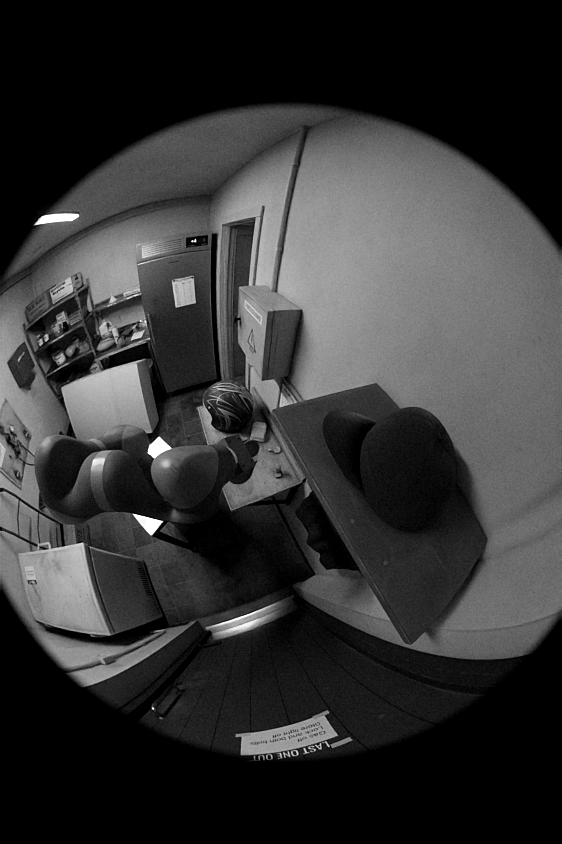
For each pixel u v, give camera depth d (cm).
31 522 57.7
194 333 190.0
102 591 55.5
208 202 112.5
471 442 27.8
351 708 11.6
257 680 33.6
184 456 33.0
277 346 70.4
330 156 17.1
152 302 138.4
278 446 113.9
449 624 16.0
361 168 16.0
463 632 12.0
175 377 218.8
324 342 58.6
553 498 10.9
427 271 23.6
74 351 134.7
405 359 36.7
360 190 21.8
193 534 137.9
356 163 15.3
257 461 107.8
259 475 103.2
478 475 27.1
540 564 7.8
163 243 99.3
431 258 21.3
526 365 14.4
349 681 22.9
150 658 33.7
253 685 30.3
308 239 44.9
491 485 24.4
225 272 138.3
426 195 12.2
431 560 22.5
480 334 20.5
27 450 74.5
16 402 60.8
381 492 24.6
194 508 34.4
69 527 99.0
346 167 18.1
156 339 170.2
